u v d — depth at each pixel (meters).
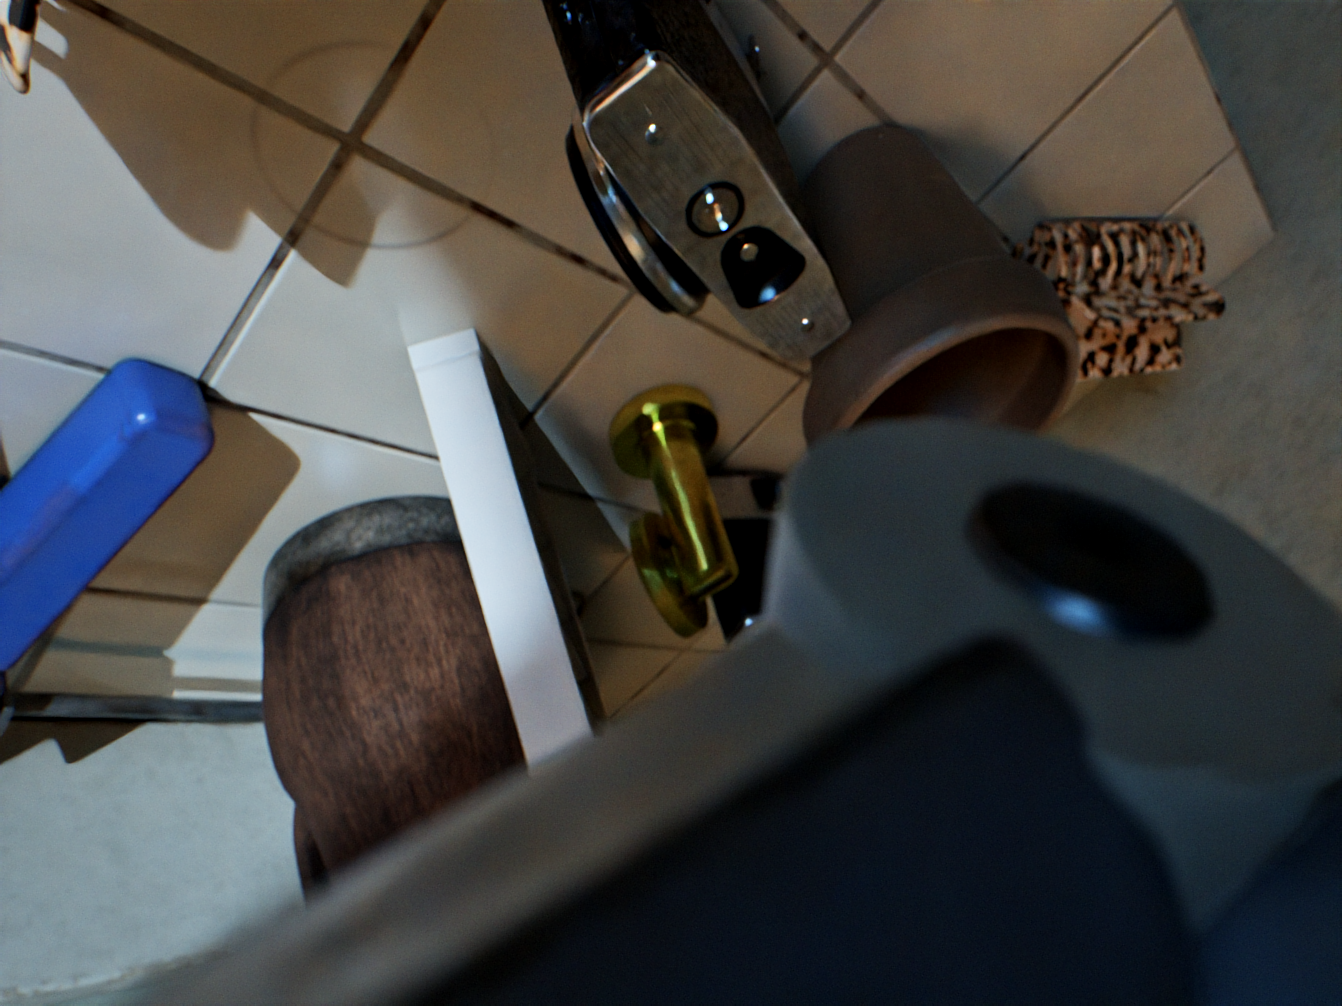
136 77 0.254
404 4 0.269
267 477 0.383
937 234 0.353
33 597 0.333
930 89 0.377
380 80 0.282
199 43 0.255
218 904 0.459
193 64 0.259
